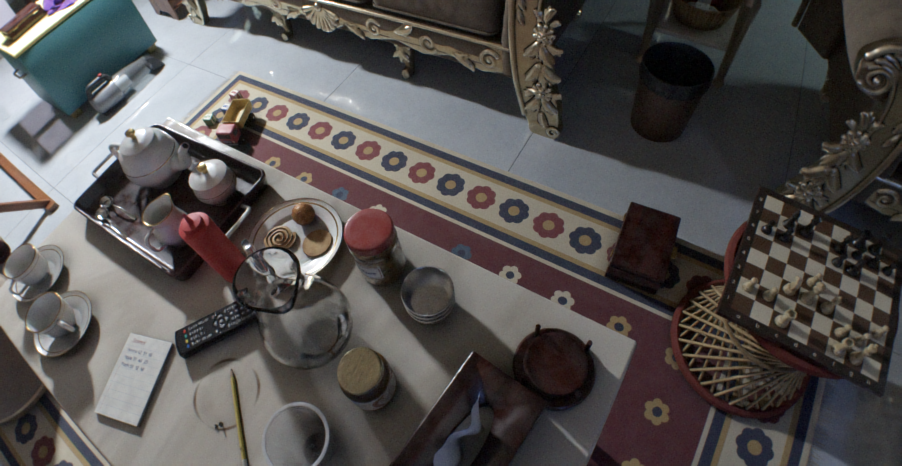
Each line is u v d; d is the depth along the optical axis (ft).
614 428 3.427
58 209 5.493
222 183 2.984
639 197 4.549
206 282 2.849
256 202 3.157
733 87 5.222
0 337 3.554
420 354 2.439
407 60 5.627
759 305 2.590
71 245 3.164
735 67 5.403
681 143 4.855
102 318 2.793
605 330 2.387
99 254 3.083
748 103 5.060
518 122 5.300
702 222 4.308
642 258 3.868
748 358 3.021
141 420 2.395
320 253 2.799
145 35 6.888
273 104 5.985
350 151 5.349
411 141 5.318
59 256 3.053
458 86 5.759
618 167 4.781
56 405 4.031
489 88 5.671
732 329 3.133
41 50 5.652
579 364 2.199
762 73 5.301
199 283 2.851
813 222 2.689
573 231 4.413
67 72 6.082
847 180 3.386
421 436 1.988
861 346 2.345
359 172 5.155
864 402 3.209
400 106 5.688
